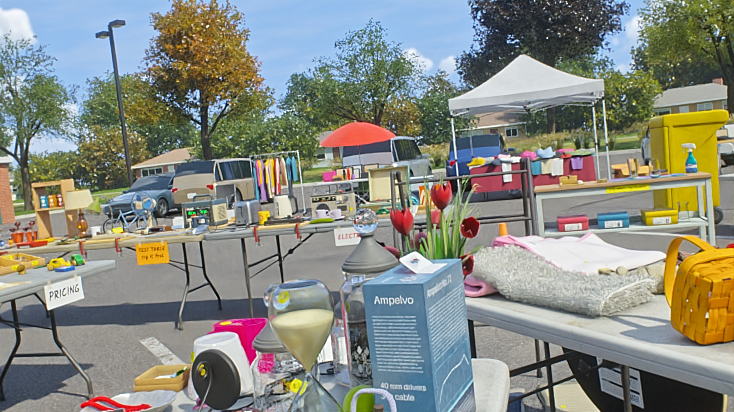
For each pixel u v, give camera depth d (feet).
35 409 11.599
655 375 7.431
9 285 10.375
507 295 5.783
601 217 15.963
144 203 18.390
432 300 2.936
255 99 150.827
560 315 5.102
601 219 15.967
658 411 7.544
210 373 3.667
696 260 4.054
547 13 119.613
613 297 4.868
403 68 127.789
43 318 20.074
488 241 26.155
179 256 32.528
